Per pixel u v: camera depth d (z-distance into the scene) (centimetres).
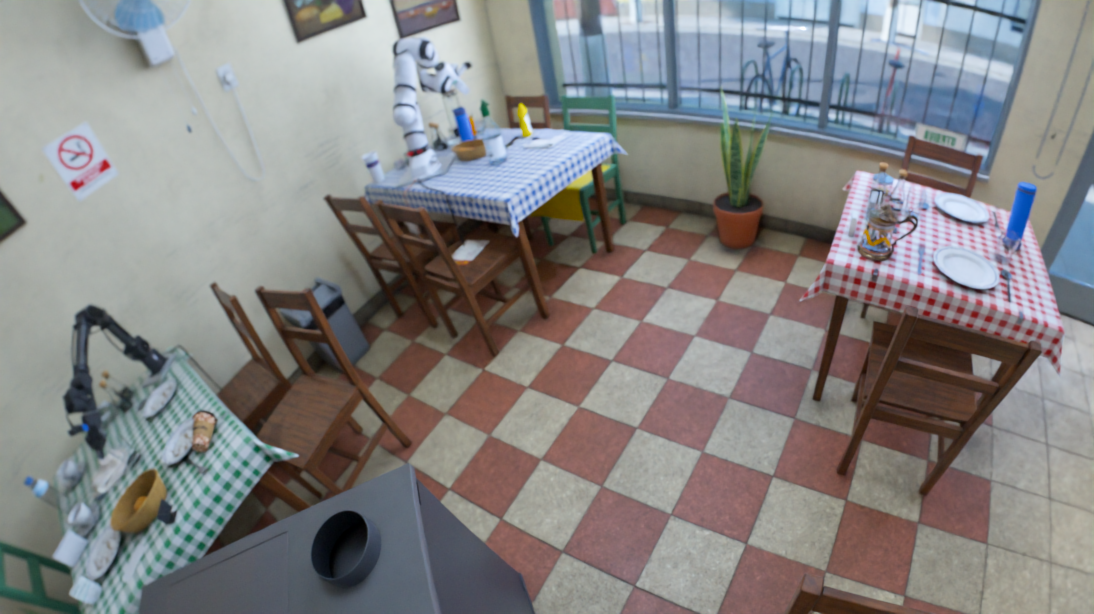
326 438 137.4
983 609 137.0
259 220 159.9
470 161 210.5
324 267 205.2
